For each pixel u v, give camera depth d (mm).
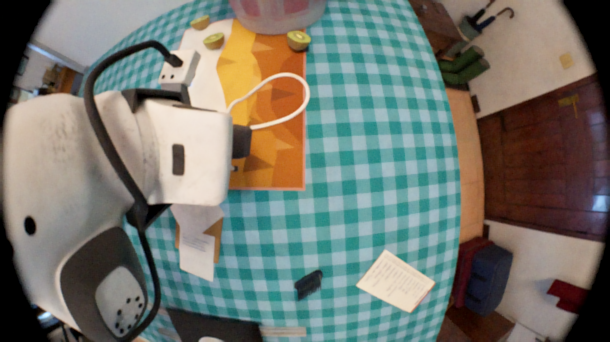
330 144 389
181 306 374
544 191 525
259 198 385
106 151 53
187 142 102
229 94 389
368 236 382
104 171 58
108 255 55
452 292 1039
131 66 402
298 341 371
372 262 379
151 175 95
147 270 378
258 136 386
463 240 1160
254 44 394
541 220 526
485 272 776
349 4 404
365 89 393
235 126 178
